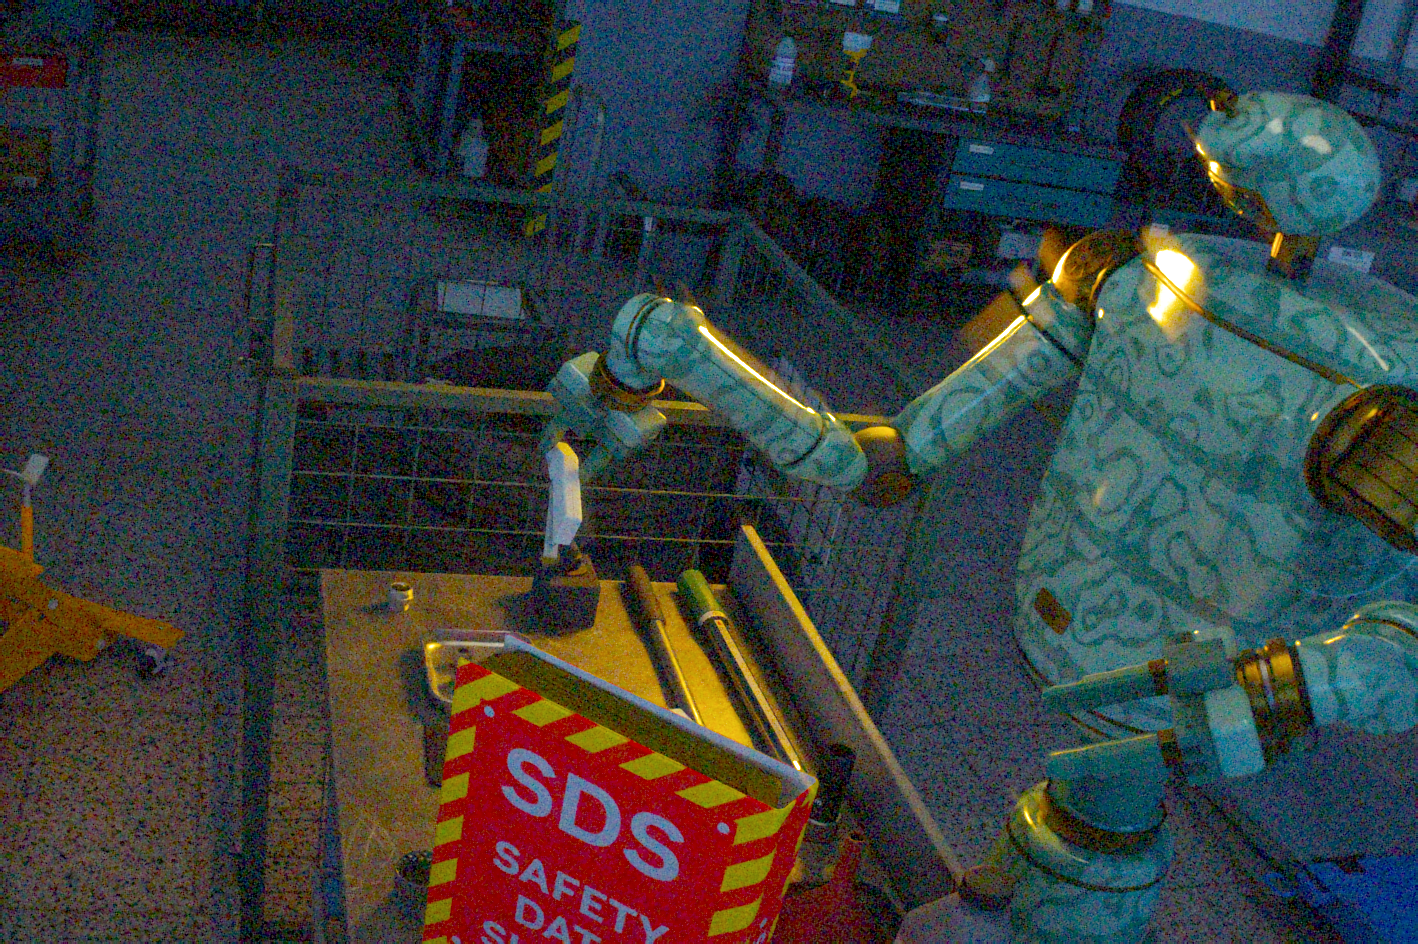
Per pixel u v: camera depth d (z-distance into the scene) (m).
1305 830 2.926
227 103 8.114
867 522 4.221
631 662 1.679
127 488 3.630
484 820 1.096
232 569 3.357
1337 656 0.901
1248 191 1.200
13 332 4.451
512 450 2.496
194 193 6.255
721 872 0.992
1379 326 1.168
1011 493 4.612
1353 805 3.061
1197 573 1.243
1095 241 1.505
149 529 3.457
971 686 3.447
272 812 2.582
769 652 1.733
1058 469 1.462
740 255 3.060
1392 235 6.322
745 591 1.827
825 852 1.408
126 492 3.609
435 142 7.126
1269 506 1.201
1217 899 2.800
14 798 2.463
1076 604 1.358
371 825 1.327
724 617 1.754
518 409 1.892
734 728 1.588
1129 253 1.446
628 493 2.528
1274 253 1.269
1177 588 1.263
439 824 1.123
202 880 2.377
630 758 1.004
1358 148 1.154
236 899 2.351
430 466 2.586
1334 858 2.812
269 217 6.083
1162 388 1.302
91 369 4.286
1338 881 2.725
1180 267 1.349
